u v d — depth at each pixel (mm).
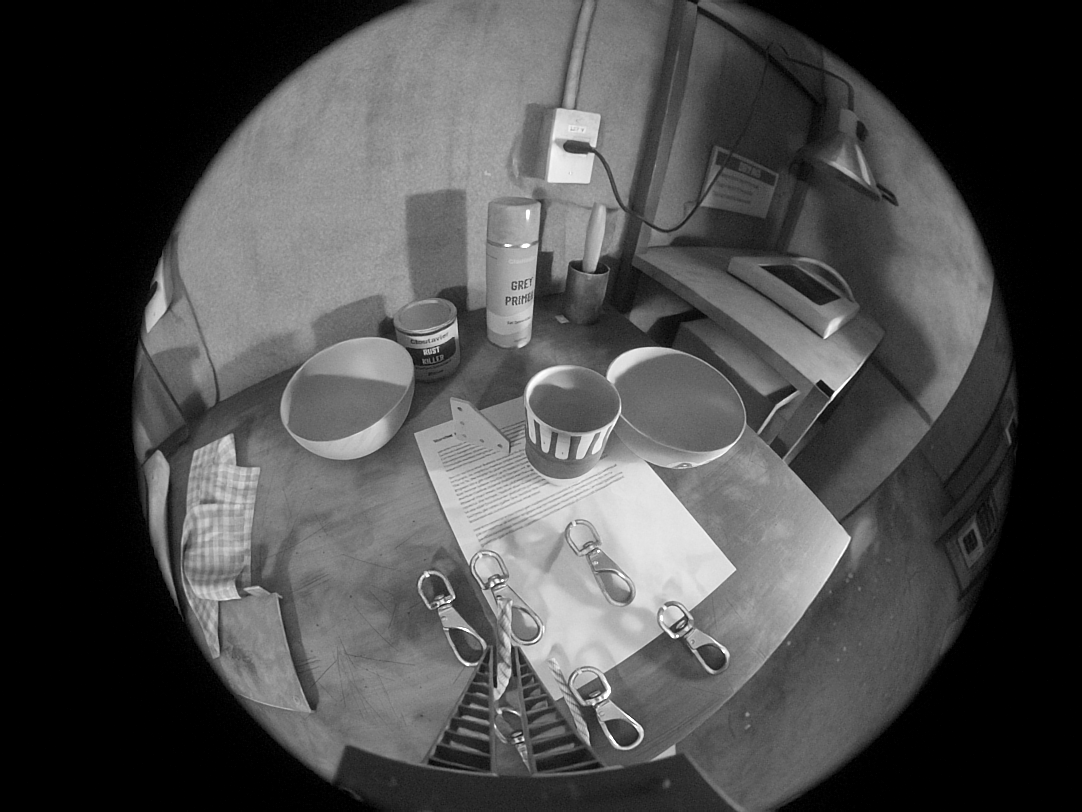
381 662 192
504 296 414
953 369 511
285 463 293
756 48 304
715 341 757
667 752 658
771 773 495
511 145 373
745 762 581
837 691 728
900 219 513
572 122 351
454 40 198
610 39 275
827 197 710
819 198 737
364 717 149
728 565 294
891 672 680
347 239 341
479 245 466
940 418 1628
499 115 329
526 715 103
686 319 918
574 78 311
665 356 401
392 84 215
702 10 199
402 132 280
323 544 248
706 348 744
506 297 415
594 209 427
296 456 303
